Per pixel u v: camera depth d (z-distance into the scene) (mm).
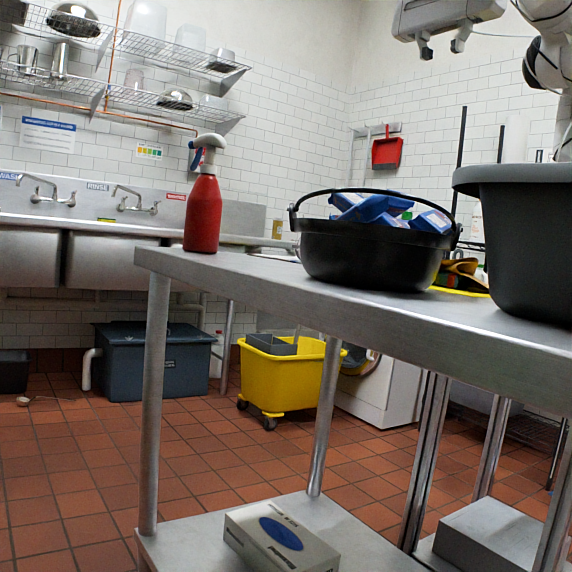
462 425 2630
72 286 2130
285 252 3501
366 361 2465
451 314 380
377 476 1928
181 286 2446
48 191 2476
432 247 526
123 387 2387
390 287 525
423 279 534
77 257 2123
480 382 310
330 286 503
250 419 2413
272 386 2255
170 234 2323
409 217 2434
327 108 3503
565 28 885
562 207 368
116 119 2663
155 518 990
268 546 901
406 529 1185
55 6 2142
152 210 2780
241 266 651
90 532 1318
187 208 886
